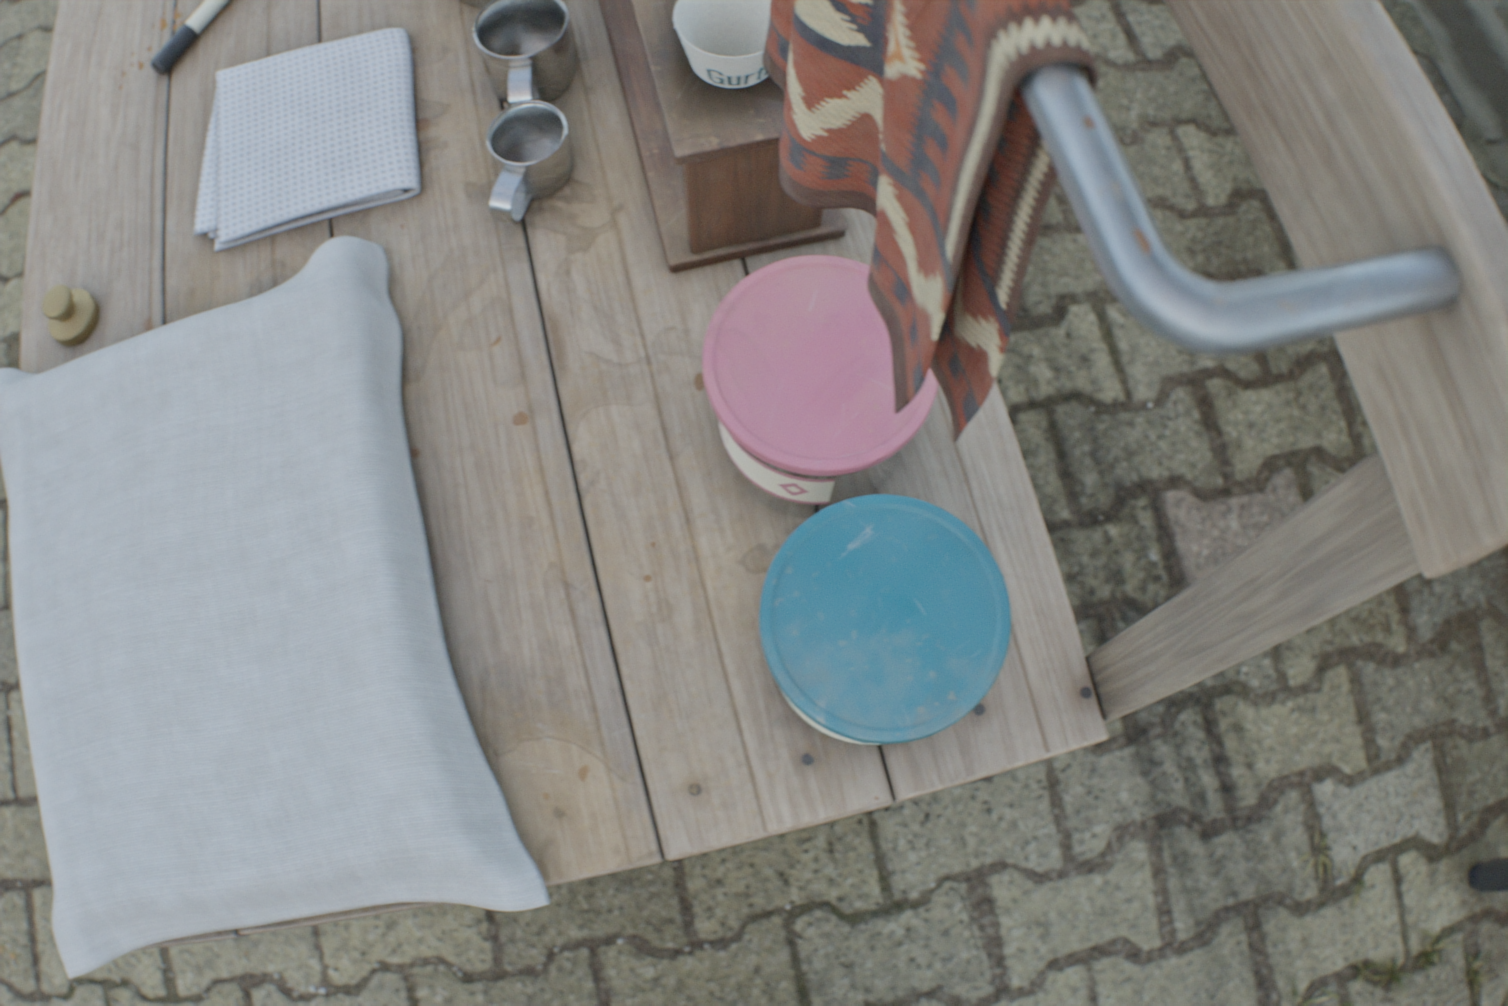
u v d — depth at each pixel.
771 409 0.585
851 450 0.578
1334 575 0.366
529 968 1.287
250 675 0.602
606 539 0.673
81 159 0.765
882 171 0.379
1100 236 0.242
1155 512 1.455
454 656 0.652
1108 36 1.688
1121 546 1.437
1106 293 1.548
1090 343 1.522
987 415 0.695
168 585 0.618
